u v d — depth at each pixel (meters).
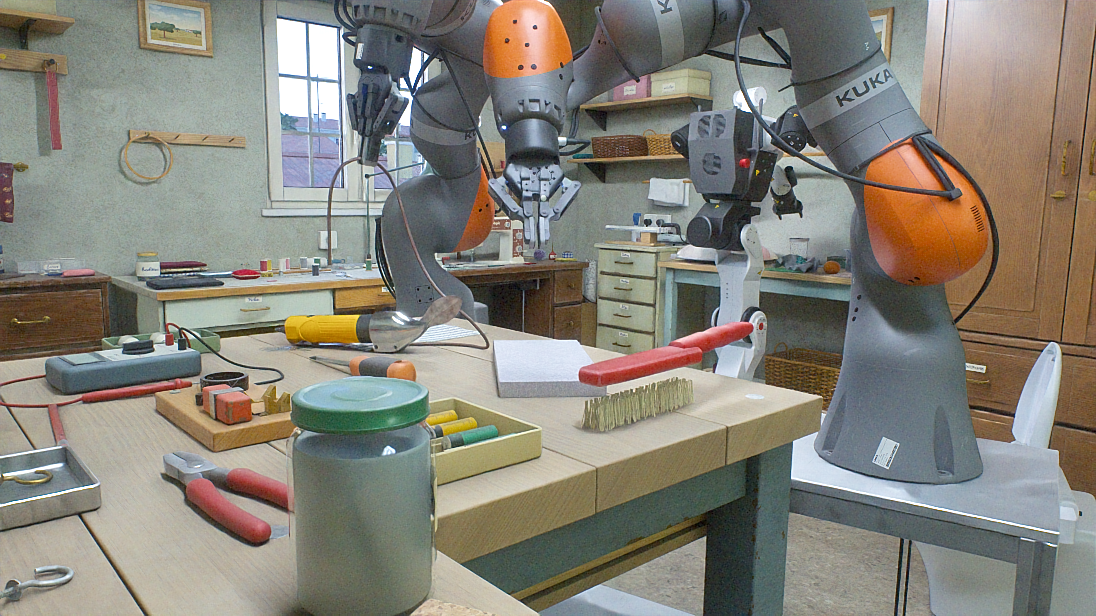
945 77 2.620
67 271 2.670
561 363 0.907
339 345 1.088
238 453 0.632
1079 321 2.385
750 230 2.797
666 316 3.710
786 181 3.079
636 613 1.572
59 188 2.934
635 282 3.908
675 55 1.099
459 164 1.536
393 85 1.008
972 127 2.566
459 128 1.482
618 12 1.074
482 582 0.425
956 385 1.113
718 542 0.849
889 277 1.140
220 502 0.496
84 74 2.944
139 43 3.055
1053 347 1.939
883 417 1.117
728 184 2.710
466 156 1.536
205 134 3.246
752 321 2.869
